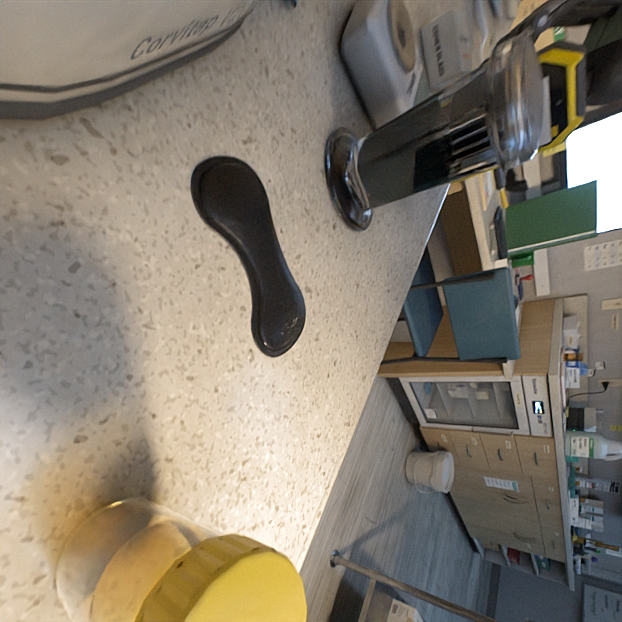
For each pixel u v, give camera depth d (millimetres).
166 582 71
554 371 1726
